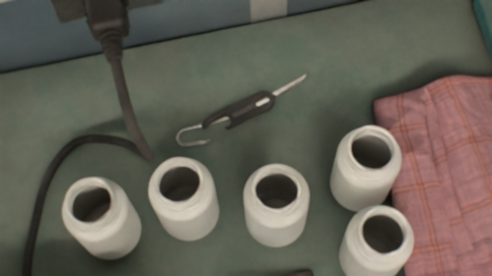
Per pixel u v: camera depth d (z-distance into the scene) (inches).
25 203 25.44
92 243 22.55
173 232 24.16
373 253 21.32
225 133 26.16
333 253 24.77
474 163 24.35
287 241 24.30
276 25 27.47
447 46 27.12
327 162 25.78
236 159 25.85
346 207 25.04
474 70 26.81
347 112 26.35
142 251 24.87
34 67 27.07
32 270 24.71
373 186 22.67
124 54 27.17
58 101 26.61
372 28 27.39
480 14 26.83
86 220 25.14
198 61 27.05
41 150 26.04
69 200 22.15
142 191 25.52
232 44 27.25
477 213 24.16
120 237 23.00
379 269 21.88
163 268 24.68
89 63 27.07
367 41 27.22
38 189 25.59
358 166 22.15
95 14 19.25
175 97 26.61
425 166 24.43
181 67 26.98
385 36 27.28
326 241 24.90
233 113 26.25
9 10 23.83
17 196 25.52
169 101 26.57
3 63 26.71
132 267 24.70
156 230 25.09
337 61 26.98
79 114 26.45
